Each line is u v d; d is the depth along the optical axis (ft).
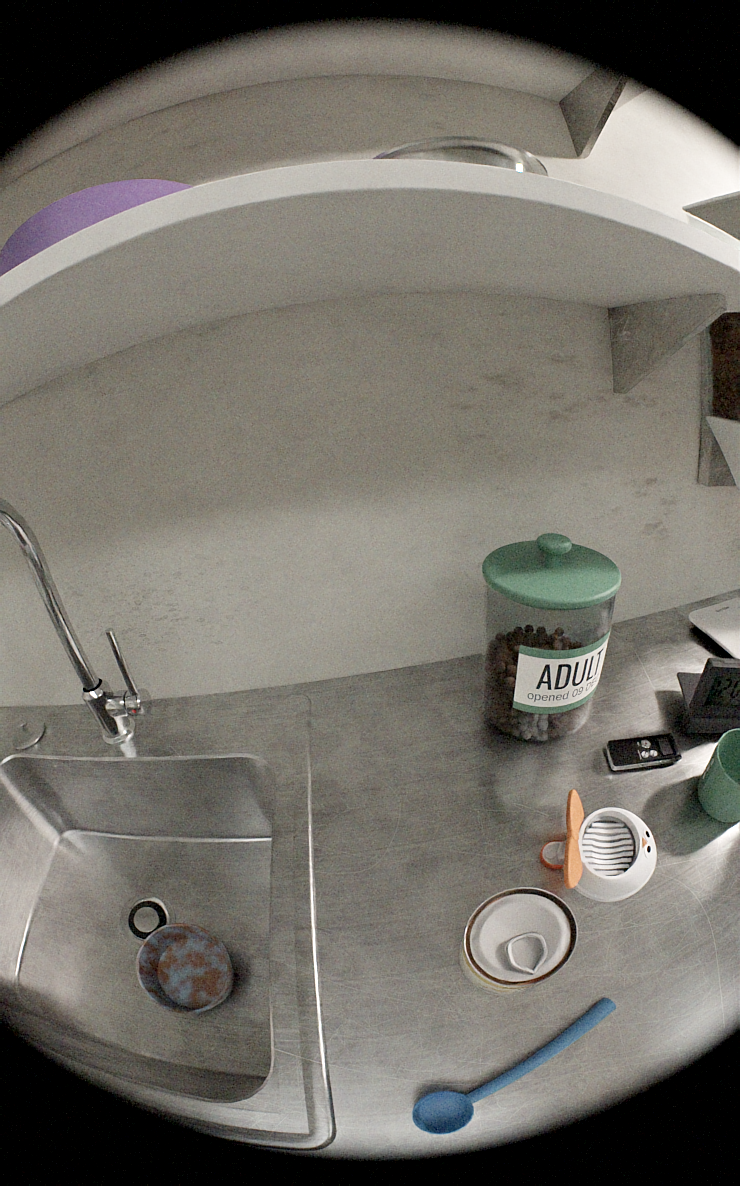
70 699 1.675
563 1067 0.343
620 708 1.335
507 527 1.544
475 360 1.250
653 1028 0.346
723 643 1.423
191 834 1.565
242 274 0.716
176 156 0.732
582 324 1.200
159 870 1.397
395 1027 0.528
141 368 1.117
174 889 1.316
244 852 1.523
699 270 0.540
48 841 1.380
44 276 0.378
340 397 1.268
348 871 0.952
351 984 0.643
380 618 1.656
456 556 1.574
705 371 1.256
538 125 0.754
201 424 1.243
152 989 0.812
